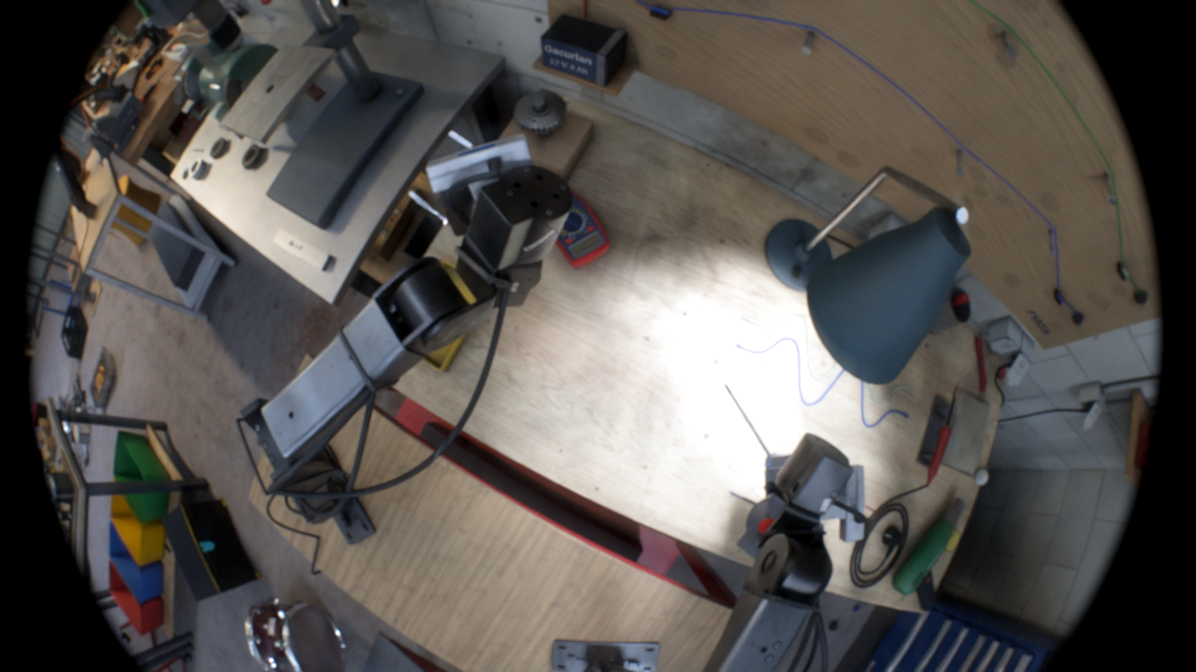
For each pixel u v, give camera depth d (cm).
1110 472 57.0
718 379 70.9
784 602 29.6
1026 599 70.8
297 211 66.3
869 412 69.6
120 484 75.8
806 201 76.0
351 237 68.2
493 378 70.7
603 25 55.6
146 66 83.5
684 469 68.0
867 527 64.9
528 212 32.0
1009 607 77.3
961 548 130.5
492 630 64.4
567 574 67.1
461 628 64.3
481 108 87.1
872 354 34.8
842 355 36.8
